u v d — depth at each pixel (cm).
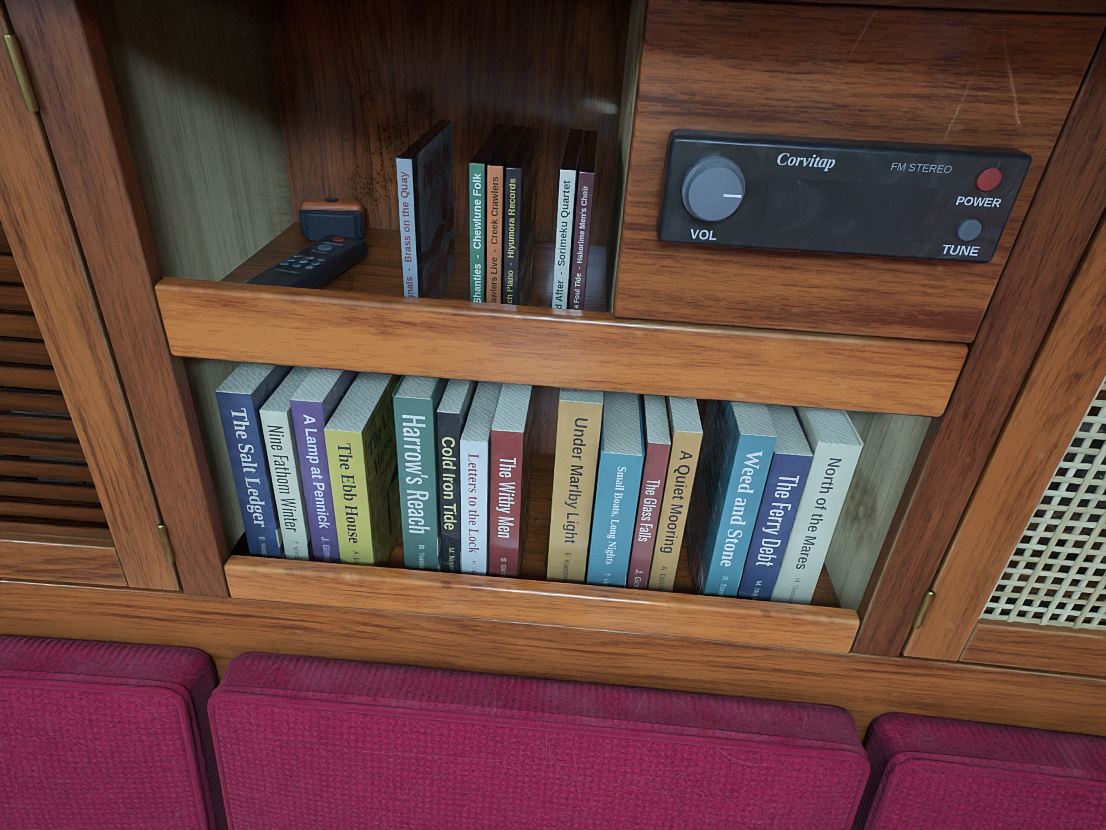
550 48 64.5
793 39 38.5
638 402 62.8
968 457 51.0
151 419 54.0
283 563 61.8
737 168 39.2
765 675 64.0
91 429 54.8
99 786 66.3
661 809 63.2
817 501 58.3
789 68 39.2
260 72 64.6
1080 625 59.4
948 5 37.4
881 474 61.8
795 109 40.2
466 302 48.5
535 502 79.0
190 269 55.5
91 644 66.3
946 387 48.1
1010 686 62.5
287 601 62.9
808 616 60.0
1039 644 59.8
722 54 39.0
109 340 51.2
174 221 53.0
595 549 61.4
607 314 48.1
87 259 47.7
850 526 67.4
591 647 63.7
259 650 66.7
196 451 55.8
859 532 65.3
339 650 66.0
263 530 62.8
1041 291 44.6
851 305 45.8
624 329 47.5
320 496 61.4
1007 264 44.0
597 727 61.3
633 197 43.2
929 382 48.0
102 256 47.5
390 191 72.0
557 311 48.0
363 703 62.1
